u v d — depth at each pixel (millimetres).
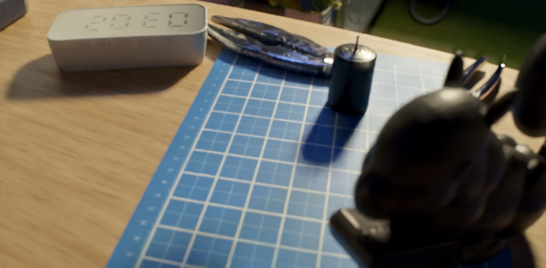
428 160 187
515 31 2367
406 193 194
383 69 456
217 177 331
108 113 391
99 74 441
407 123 193
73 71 444
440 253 245
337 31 525
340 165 344
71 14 463
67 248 280
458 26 2369
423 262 239
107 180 328
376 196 197
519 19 2502
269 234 292
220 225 296
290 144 361
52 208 305
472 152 190
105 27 439
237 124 379
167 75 441
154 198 313
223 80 431
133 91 419
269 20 542
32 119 382
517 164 253
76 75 439
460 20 2432
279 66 444
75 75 439
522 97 235
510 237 276
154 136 369
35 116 386
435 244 235
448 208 220
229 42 465
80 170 335
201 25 444
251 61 460
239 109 396
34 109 394
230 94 413
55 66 452
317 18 1652
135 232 289
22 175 329
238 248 282
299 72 440
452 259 254
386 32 2267
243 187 324
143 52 437
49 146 355
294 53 449
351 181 331
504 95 188
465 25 2375
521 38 2302
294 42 467
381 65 462
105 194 318
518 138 379
